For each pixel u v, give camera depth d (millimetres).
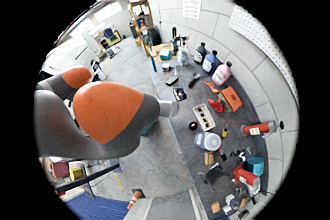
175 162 1150
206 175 321
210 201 257
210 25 250
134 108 113
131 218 434
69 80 126
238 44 196
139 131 133
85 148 83
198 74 501
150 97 177
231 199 198
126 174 1149
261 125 203
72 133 69
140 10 863
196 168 346
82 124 59
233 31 158
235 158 321
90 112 60
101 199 846
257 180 118
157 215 520
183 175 1069
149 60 1877
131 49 2334
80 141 81
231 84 421
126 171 1167
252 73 223
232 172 293
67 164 1220
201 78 489
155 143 1270
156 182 1073
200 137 320
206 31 323
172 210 584
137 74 1754
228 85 454
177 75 514
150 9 578
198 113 422
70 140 60
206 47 454
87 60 1298
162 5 346
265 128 173
